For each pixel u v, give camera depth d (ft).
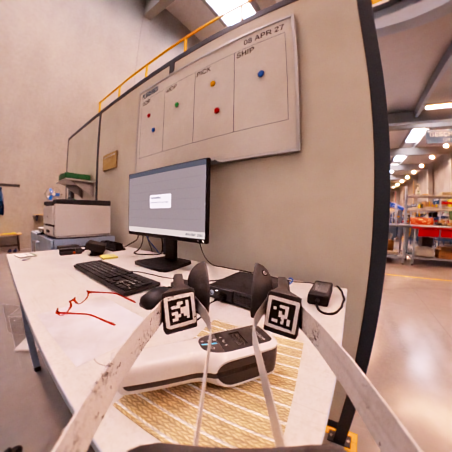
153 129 4.046
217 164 3.202
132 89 4.682
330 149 2.238
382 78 1.834
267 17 2.561
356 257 2.120
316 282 1.924
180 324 0.351
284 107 2.483
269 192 2.711
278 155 2.615
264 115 2.651
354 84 2.019
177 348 0.771
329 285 1.827
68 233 4.038
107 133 5.487
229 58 2.936
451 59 6.978
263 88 2.636
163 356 0.718
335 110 2.171
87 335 1.092
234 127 2.937
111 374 0.180
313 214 2.388
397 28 5.858
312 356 0.986
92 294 1.717
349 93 2.062
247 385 0.796
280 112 2.518
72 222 4.100
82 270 2.314
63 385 0.696
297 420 0.616
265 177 2.736
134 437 0.532
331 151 2.232
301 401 0.703
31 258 2.846
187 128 3.504
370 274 2.031
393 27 5.854
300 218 2.482
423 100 10.398
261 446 0.518
